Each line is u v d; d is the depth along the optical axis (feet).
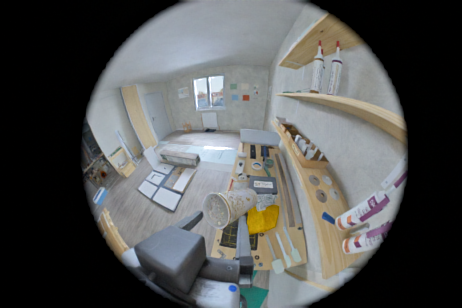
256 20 1.110
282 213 1.649
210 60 5.030
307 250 0.903
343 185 0.755
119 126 3.235
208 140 9.213
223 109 9.890
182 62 4.080
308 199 0.798
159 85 6.653
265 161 2.860
